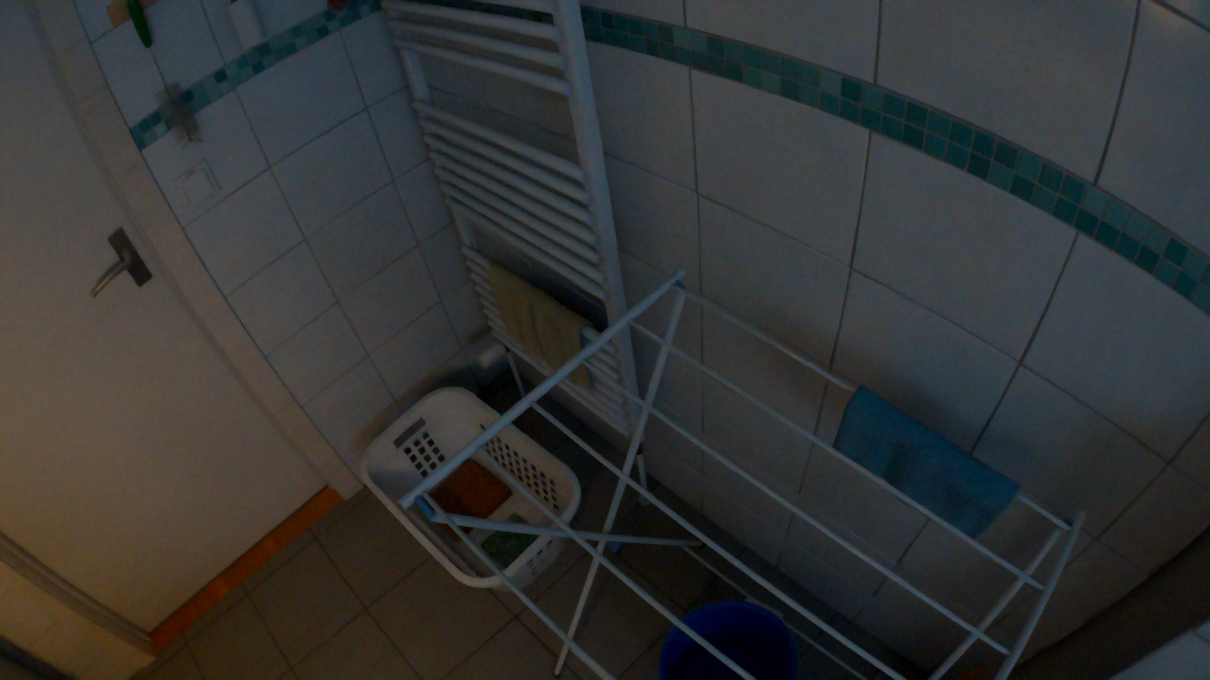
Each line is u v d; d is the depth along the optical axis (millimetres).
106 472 1233
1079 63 382
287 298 1377
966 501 656
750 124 746
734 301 996
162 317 1223
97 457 1199
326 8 1100
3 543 983
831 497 1118
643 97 857
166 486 1397
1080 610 713
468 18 878
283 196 1253
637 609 1491
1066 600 733
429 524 1724
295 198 1275
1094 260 477
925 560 992
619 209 1078
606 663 1403
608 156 1007
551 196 1046
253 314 1325
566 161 958
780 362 999
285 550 1706
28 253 894
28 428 1014
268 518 1722
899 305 736
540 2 744
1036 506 584
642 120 891
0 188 785
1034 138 466
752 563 1527
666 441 1527
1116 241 445
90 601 1268
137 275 1128
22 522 1049
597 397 1426
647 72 818
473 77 1153
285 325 1405
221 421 1465
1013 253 559
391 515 1761
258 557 1694
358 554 1682
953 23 462
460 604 1553
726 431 1273
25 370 971
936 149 566
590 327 1270
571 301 1443
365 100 1283
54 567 1160
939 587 1002
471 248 1492
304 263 1370
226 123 1071
